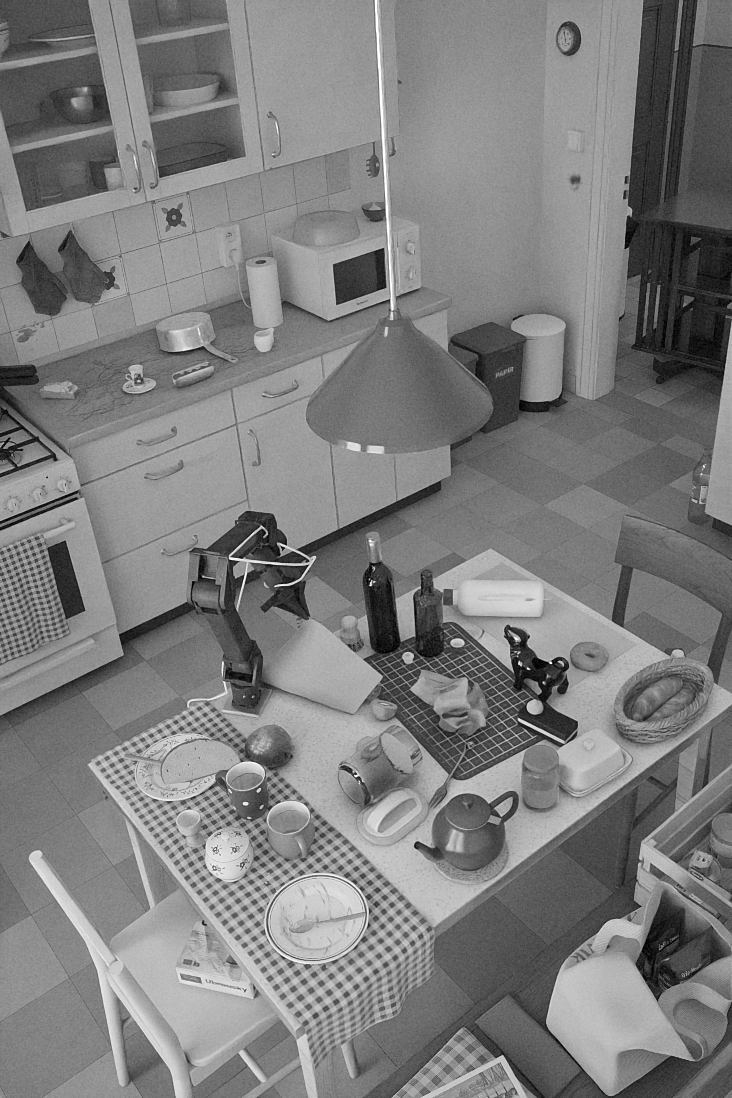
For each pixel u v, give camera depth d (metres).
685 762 2.410
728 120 5.995
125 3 3.020
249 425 3.647
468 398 1.745
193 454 3.551
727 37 5.799
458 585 2.701
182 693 3.560
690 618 3.715
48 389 3.432
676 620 3.711
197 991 2.128
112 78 3.087
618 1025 1.824
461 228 4.650
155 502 3.537
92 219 3.575
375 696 2.356
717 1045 1.967
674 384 5.216
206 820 2.105
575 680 2.376
